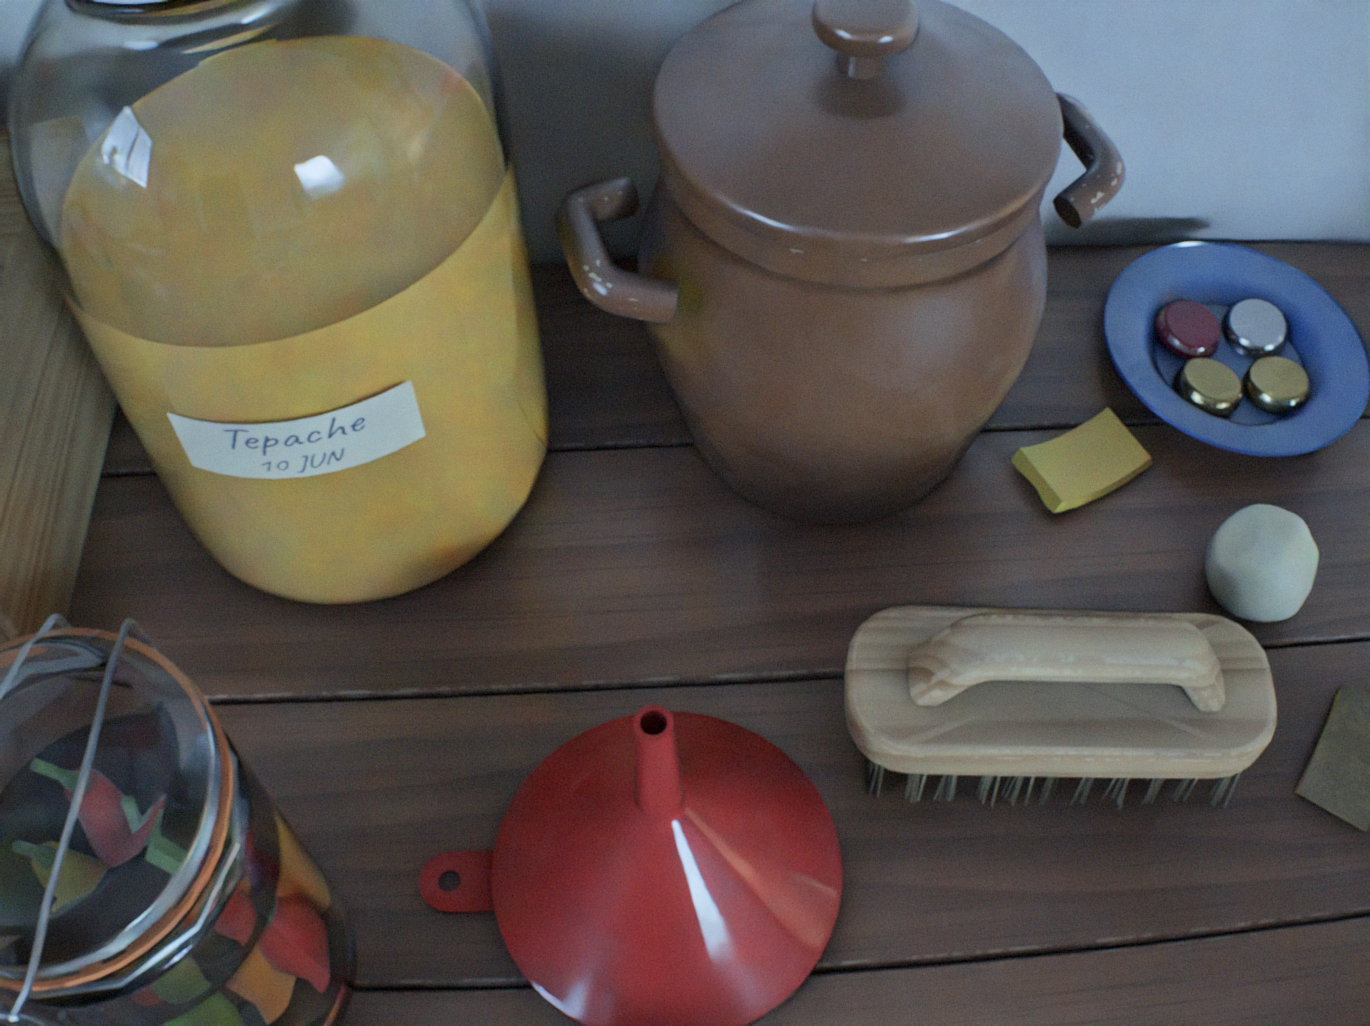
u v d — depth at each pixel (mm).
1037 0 520
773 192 407
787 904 429
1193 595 520
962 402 465
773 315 439
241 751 489
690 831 403
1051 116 431
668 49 536
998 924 449
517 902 440
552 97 553
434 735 493
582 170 587
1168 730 435
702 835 406
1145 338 580
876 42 401
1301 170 598
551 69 541
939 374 450
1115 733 435
